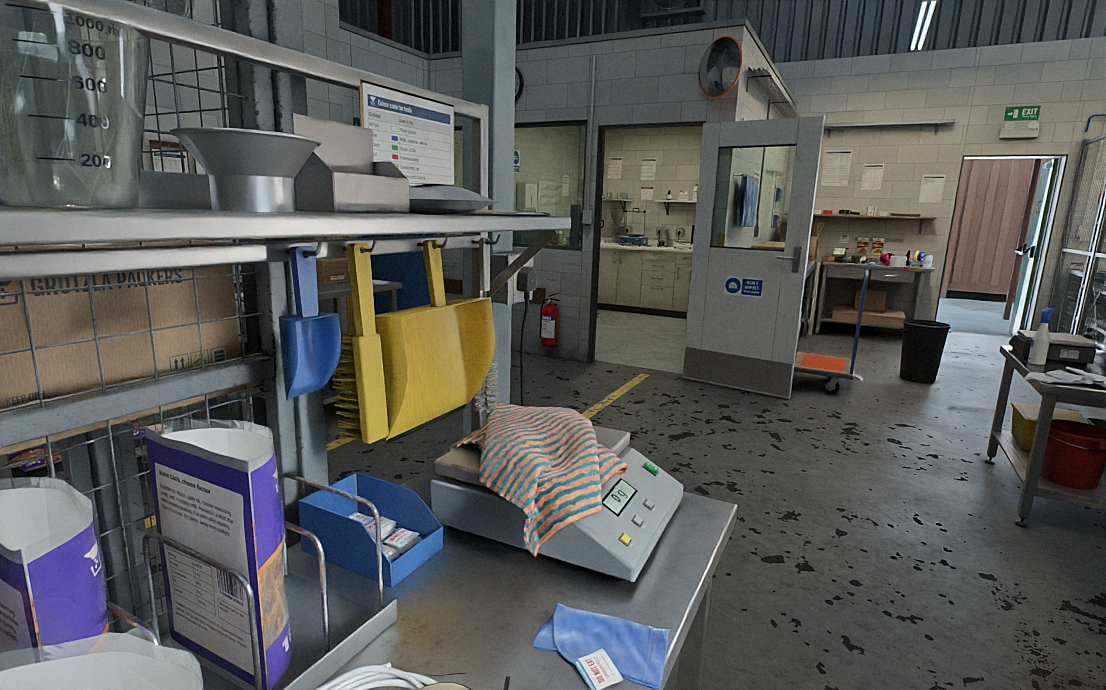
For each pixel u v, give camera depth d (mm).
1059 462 2648
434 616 724
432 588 777
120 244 783
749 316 4506
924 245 6874
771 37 7339
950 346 6552
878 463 3334
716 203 4592
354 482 924
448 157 1018
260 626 568
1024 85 6210
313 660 645
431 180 986
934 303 6930
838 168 7141
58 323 697
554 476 825
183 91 3101
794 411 4186
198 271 841
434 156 985
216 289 868
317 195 685
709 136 4468
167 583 638
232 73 871
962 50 6397
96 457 1265
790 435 3722
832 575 2272
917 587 2214
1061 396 2534
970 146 6512
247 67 798
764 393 4533
